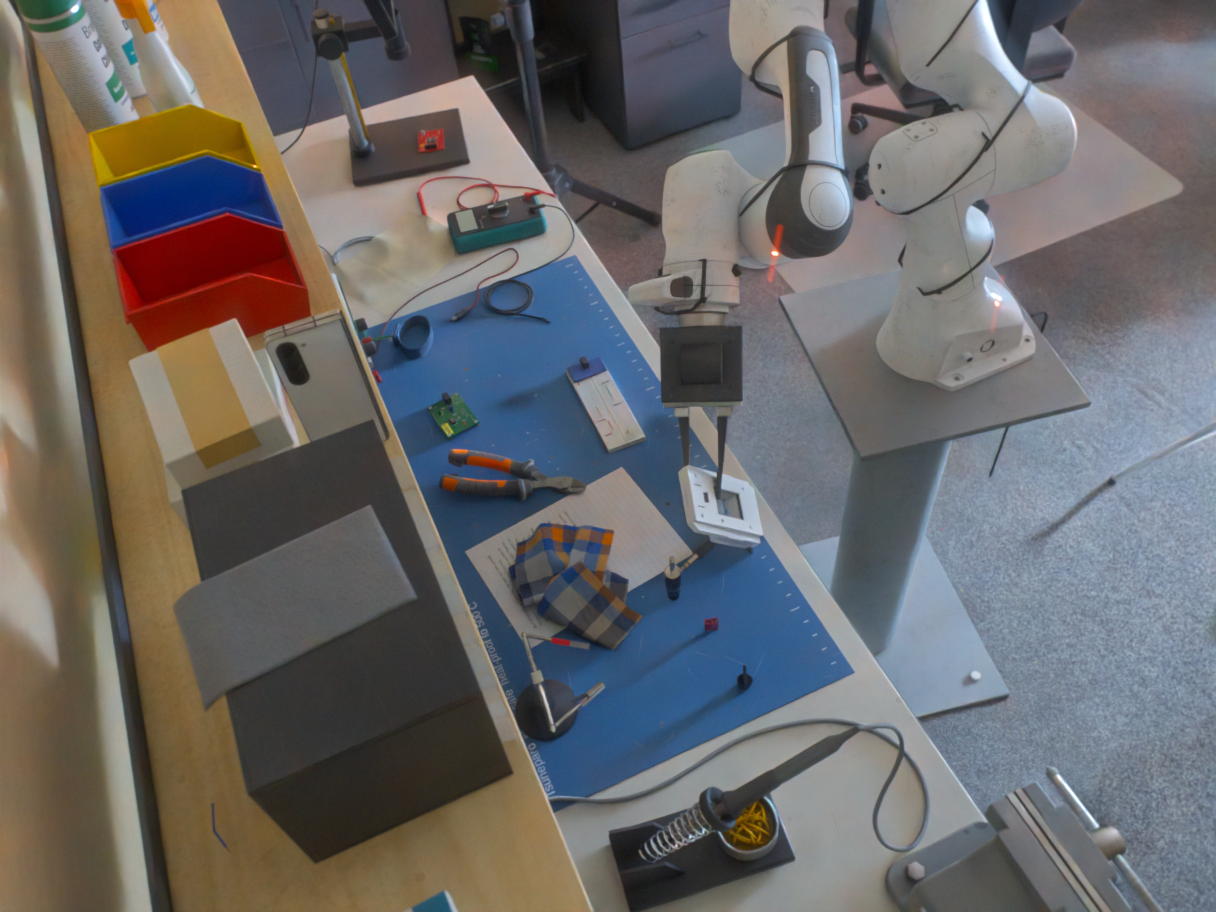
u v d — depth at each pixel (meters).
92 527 1.025
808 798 1.075
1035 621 2.163
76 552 0.949
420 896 0.687
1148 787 1.933
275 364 0.831
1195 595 2.170
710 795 0.973
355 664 0.648
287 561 0.701
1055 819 0.930
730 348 1.159
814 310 1.587
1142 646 2.109
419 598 0.675
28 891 0.626
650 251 3.003
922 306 1.399
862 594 1.954
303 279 1.042
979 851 0.948
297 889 0.697
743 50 1.193
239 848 0.718
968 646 2.127
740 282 2.889
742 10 1.188
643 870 0.978
